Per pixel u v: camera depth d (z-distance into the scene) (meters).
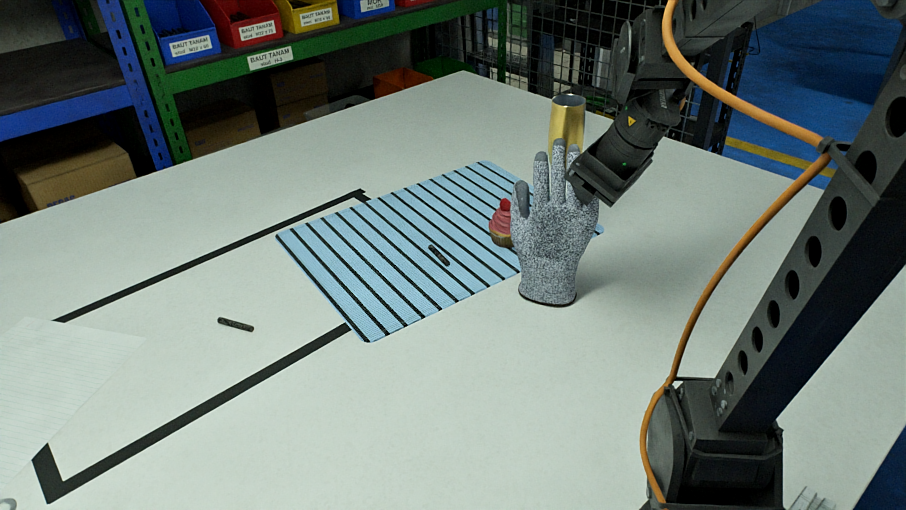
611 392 0.756
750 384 0.368
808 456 0.672
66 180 1.491
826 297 0.298
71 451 0.708
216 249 1.044
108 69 1.484
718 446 0.420
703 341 0.824
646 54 0.577
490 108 1.522
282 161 1.314
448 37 2.686
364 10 1.803
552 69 2.495
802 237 0.307
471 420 0.727
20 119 1.311
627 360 0.800
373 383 0.781
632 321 0.861
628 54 0.599
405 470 0.674
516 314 0.882
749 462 0.427
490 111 1.506
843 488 0.638
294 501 0.647
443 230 1.064
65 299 0.943
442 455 0.688
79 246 1.065
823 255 0.287
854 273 0.283
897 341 0.812
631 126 0.680
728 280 0.930
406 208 1.129
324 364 0.811
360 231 1.070
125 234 1.093
